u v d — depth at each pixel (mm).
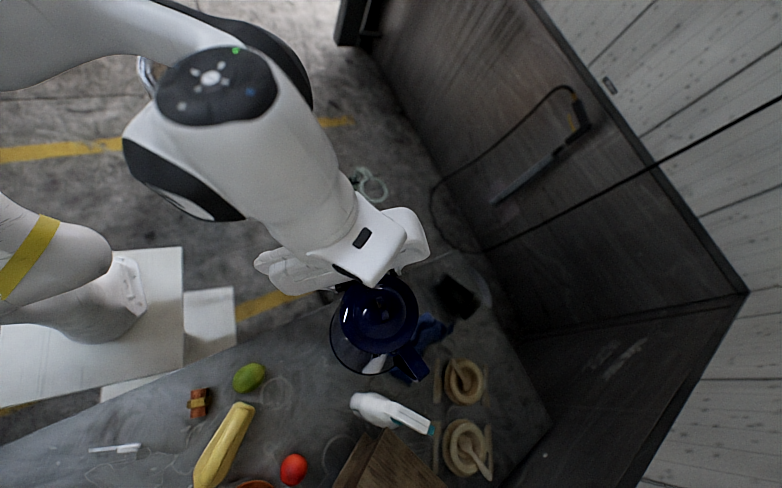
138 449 578
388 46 2523
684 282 1372
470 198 2288
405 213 357
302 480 680
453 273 1059
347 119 2330
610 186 1498
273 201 211
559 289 1904
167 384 653
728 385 795
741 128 1098
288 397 730
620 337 1398
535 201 1855
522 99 1728
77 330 652
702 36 1107
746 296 1184
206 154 177
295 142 194
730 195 1172
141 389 634
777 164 1056
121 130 1664
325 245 273
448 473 805
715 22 1073
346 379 795
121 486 572
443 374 904
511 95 1775
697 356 978
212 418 661
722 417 709
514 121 1809
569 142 1481
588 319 1806
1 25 241
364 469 593
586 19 1374
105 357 736
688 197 1273
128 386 1277
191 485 605
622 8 1263
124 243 1473
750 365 824
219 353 710
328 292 1768
